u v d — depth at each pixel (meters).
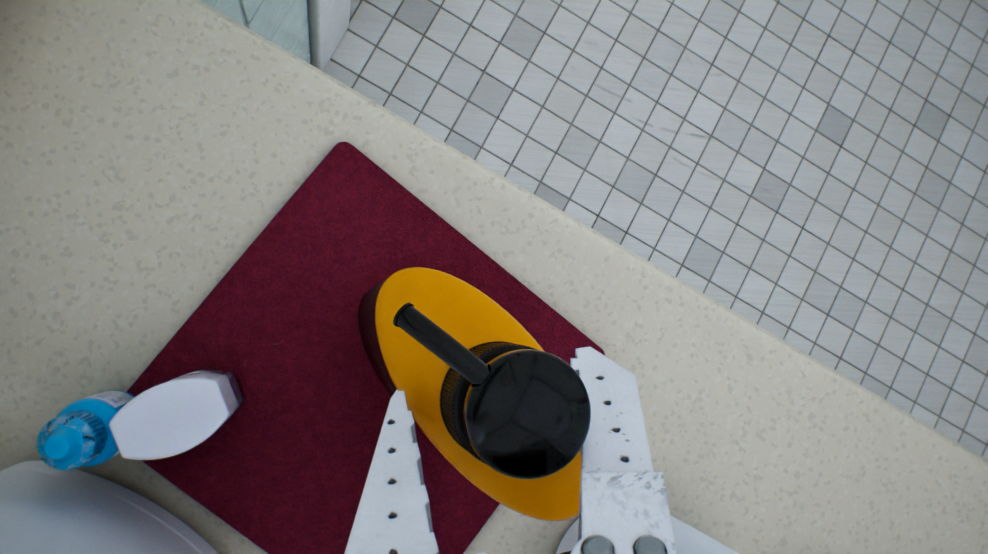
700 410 0.380
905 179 1.371
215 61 0.346
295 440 0.340
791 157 1.331
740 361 0.385
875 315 1.345
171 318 0.337
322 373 0.344
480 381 0.180
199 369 0.334
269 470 0.337
